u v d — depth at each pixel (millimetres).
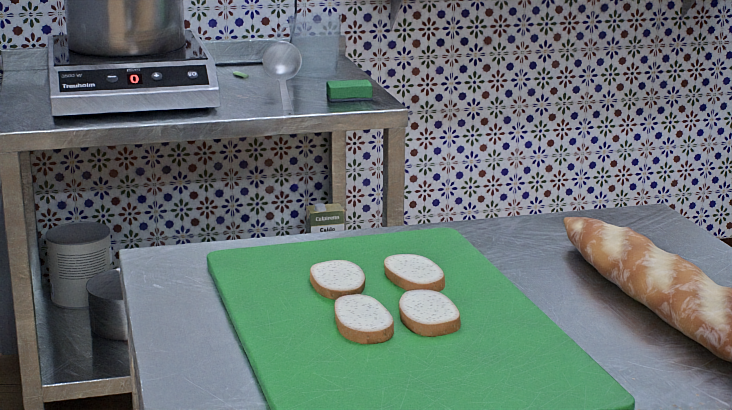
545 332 1101
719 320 1065
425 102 3083
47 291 2902
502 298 1176
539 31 3101
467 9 3028
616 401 975
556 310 1178
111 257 2843
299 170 3054
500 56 3096
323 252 1293
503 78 3119
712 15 3220
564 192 3282
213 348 1091
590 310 1179
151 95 2341
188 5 2838
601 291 1225
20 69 2746
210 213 3029
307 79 2682
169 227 3012
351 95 2484
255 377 1036
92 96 2311
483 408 962
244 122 2347
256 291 1189
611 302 1198
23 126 2276
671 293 1125
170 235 3020
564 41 3130
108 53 2416
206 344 1099
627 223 1425
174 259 1302
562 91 3177
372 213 3149
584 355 1056
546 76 3150
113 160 2916
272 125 2364
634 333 1129
